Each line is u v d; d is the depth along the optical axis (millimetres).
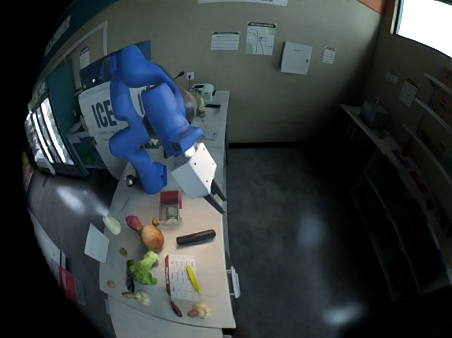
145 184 649
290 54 1575
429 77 805
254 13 1254
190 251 538
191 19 1134
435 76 878
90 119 798
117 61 304
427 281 535
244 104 1993
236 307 667
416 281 647
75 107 929
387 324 570
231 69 1656
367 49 1660
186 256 515
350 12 1292
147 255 410
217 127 1218
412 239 922
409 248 946
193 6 1031
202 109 1251
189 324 279
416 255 808
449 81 610
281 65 1657
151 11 870
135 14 788
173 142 298
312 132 2503
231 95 1875
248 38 1446
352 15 1321
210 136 1104
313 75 1875
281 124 2303
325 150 2543
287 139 2507
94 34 577
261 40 1487
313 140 2620
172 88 408
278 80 1857
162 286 369
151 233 446
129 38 966
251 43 1492
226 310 374
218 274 492
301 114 2247
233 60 1589
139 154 577
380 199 1413
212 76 1659
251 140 2394
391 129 1660
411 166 1227
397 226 1152
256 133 2328
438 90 888
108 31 714
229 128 2185
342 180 2088
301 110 2203
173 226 603
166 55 1322
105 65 274
